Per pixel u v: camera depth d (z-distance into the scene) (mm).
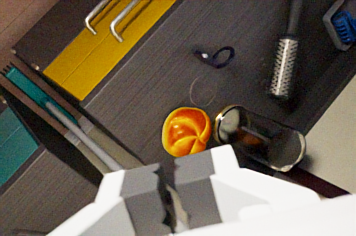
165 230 95
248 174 86
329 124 881
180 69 760
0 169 730
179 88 770
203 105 809
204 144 784
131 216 94
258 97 877
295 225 52
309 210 56
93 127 1504
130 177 100
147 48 714
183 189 92
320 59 942
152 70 731
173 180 821
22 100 1458
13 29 1382
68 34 1015
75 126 1119
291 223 53
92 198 739
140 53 710
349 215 51
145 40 714
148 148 771
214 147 852
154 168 102
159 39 722
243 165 908
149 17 776
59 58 936
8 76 1331
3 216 665
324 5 903
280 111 921
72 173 706
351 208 53
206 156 101
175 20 727
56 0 1426
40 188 684
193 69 774
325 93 917
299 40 893
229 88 830
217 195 91
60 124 1552
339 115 881
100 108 700
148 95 740
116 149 1316
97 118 702
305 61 919
